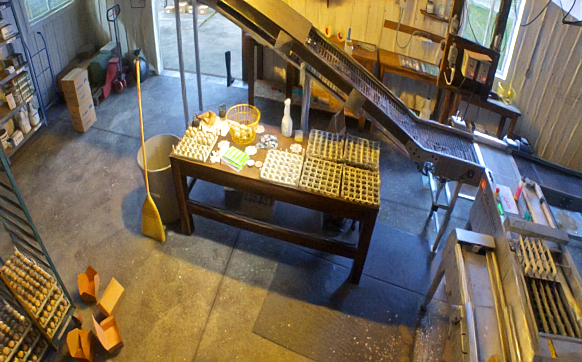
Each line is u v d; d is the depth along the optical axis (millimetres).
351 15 4115
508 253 1841
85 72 3914
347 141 2774
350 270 2901
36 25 3964
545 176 2530
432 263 2968
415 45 4080
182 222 2975
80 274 2431
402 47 4061
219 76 5321
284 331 2472
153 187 2866
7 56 3468
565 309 1561
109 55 4844
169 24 7133
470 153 2911
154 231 2948
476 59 2104
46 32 4225
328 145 2734
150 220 2907
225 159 2569
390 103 2925
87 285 2519
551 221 1996
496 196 2204
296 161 2598
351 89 2484
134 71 4946
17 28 3325
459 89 2369
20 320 1640
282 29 2373
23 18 3711
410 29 3954
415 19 3903
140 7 4727
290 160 2602
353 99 2516
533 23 3317
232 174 2507
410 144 2573
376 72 4438
